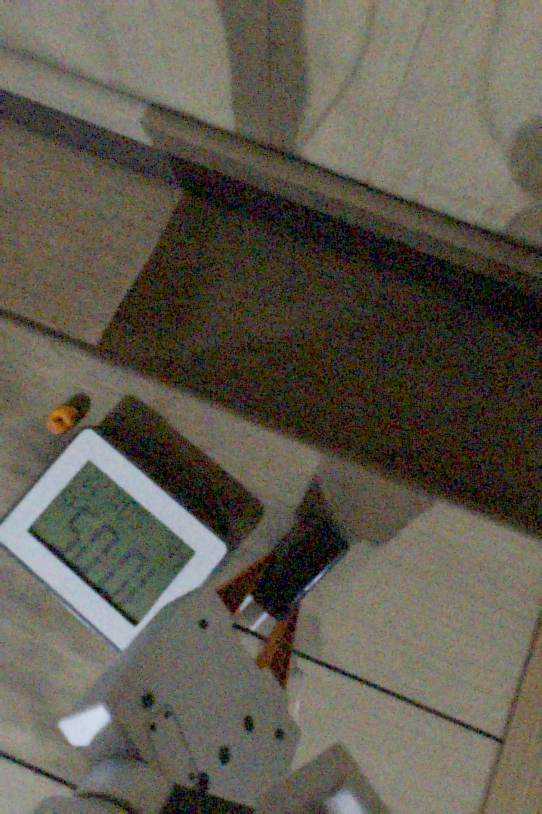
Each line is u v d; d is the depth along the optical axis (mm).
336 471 415
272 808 131
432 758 386
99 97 1024
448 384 1233
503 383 1234
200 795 167
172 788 184
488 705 391
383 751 386
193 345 1243
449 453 1211
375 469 416
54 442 417
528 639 398
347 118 833
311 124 885
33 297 1257
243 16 714
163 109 1022
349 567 405
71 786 383
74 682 392
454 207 951
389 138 839
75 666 393
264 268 1270
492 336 1250
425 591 402
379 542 407
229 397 1226
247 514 410
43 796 381
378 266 1272
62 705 390
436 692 393
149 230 1282
